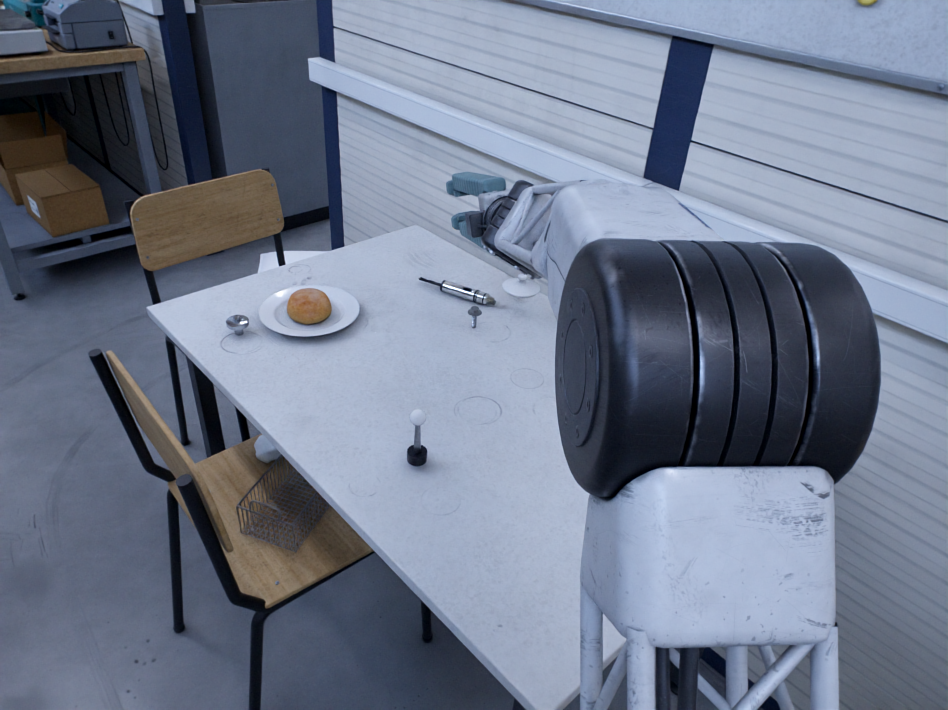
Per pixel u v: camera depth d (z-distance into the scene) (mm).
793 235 1123
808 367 292
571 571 937
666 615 296
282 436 1122
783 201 1127
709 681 1613
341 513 1013
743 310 294
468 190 1089
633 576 302
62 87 3277
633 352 285
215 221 1869
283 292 1460
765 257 316
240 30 2841
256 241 3318
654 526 298
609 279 302
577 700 1557
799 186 1099
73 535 1848
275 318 1385
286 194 3331
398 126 1801
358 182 2031
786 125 1083
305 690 1540
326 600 1729
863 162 1020
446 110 1592
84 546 1821
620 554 308
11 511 1902
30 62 2414
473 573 925
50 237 2797
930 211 979
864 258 1066
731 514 300
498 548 961
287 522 1247
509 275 1683
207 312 1412
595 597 346
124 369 1145
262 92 3022
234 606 1701
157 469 1381
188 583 1747
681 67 1175
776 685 306
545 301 1529
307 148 3295
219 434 1595
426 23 1592
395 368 1292
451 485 1055
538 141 1445
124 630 1633
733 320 293
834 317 297
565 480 1078
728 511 300
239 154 3079
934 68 910
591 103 1335
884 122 983
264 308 1404
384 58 1747
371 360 1308
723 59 1119
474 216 937
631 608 302
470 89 1562
